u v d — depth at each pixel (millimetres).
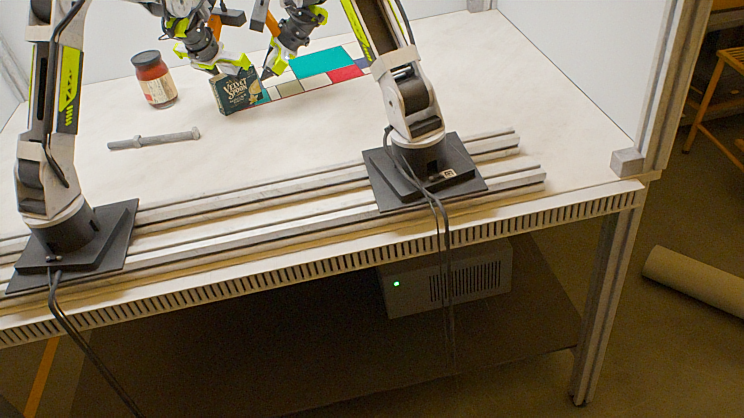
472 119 1152
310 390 1365
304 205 1005
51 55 803
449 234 878
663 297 1723
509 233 944
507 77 1269
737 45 2500
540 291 1507
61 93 833
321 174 1003
